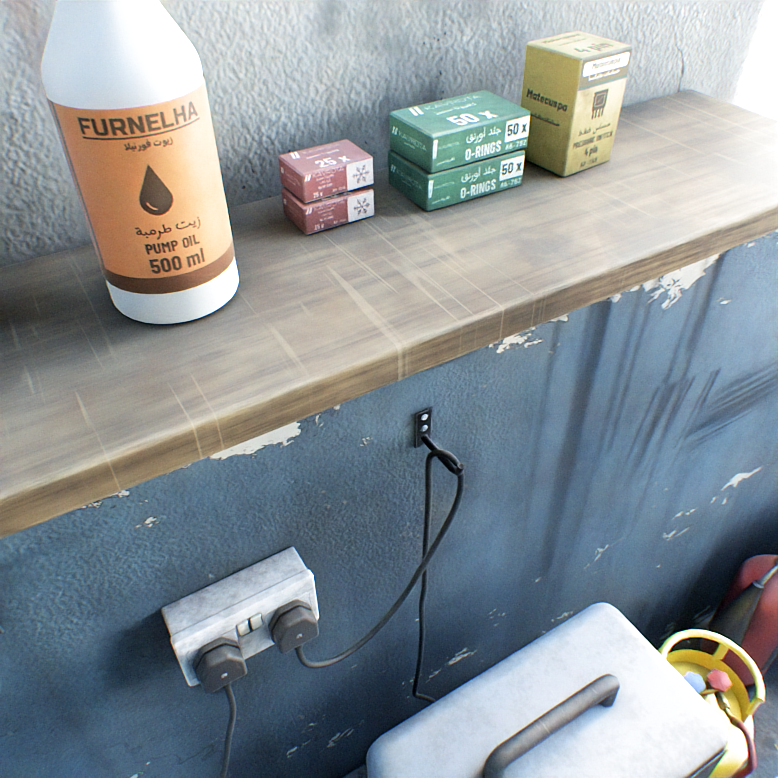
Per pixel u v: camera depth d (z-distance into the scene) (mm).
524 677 930
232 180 476
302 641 721
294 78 459
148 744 806
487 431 810
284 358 353
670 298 856
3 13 361
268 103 459
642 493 1151
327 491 718
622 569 1303
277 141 477
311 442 664
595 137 507
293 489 688
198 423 320
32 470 297
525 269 416
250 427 337
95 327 375
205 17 411
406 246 438
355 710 1042
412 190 477
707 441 1172
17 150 399
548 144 508
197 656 677
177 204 334
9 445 309
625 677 928
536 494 959
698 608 1745
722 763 1262
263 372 345
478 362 729
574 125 487
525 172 519
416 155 462
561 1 534
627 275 430
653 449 1077
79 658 663
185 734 835
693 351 965
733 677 1332
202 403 328
